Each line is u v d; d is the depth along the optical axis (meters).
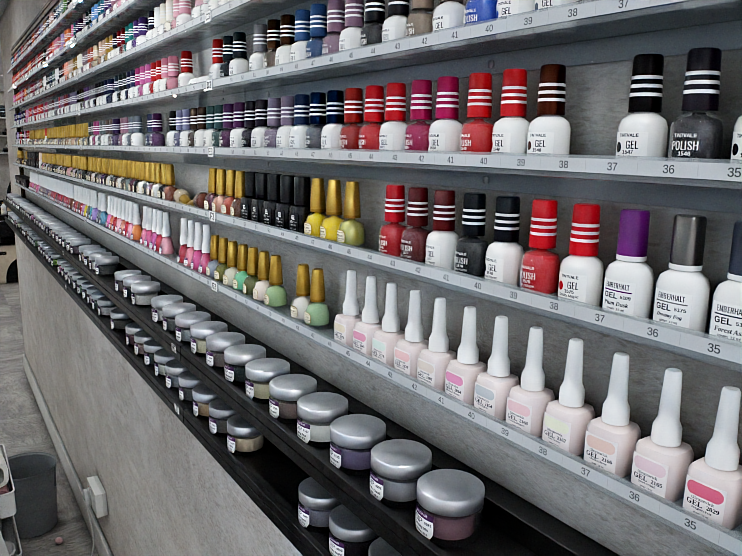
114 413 1.983
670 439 0.390
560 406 0.456
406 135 0.566
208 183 1.002
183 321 1.002
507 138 0.471
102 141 1.578
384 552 0.591
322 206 0.731
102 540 2.353
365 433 0.612
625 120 0.389
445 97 0.530
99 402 2.182
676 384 0.387
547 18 0.412
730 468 0.361
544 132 0.441
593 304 0.432
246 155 0.826
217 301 1.104
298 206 0.757
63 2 1.896
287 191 0.786
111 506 2.195
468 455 0.594
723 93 0.372
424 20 0.542
